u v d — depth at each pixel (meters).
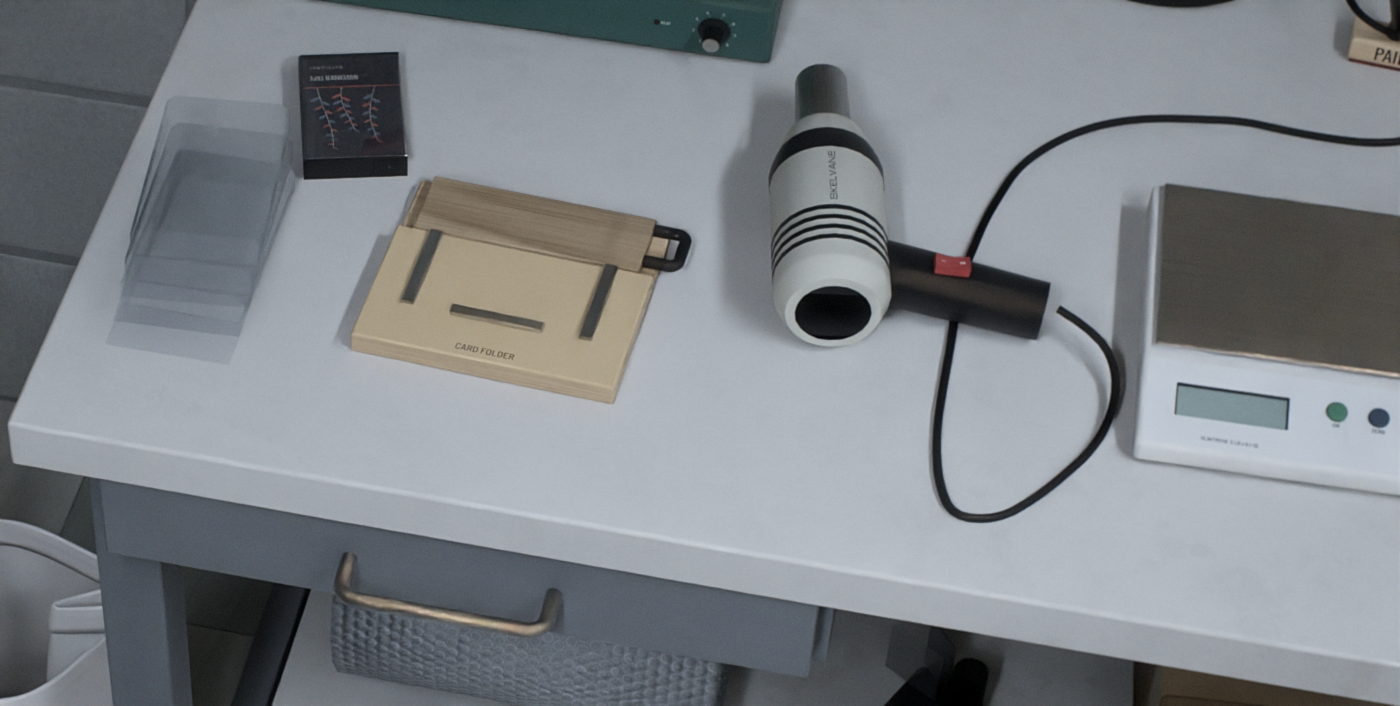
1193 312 1.999
